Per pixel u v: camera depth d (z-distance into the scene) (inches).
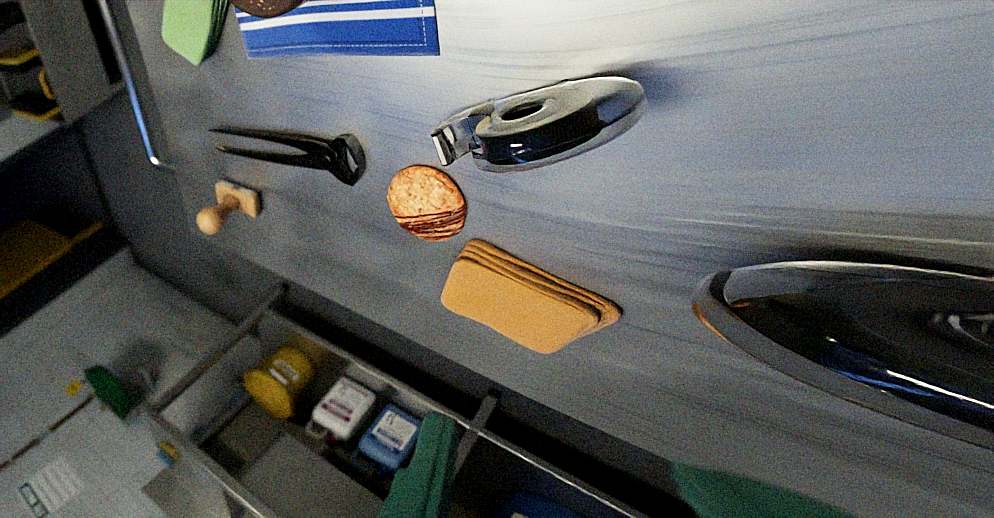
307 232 19.47
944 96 6.66
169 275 120.77
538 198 9.96
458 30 9.62
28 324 121.15
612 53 7.71
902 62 6.63
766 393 9.24
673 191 8.17
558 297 10.17
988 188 6.92
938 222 7.20
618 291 9.63
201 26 16.54
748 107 7.26
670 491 40.93
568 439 44.74
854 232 7.52
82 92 79.76
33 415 103.85
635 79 7.70
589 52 7.89
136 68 81.30
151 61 21.78
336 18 12.53
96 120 105.21
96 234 136.99
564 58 8.19
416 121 12.22
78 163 128.09
